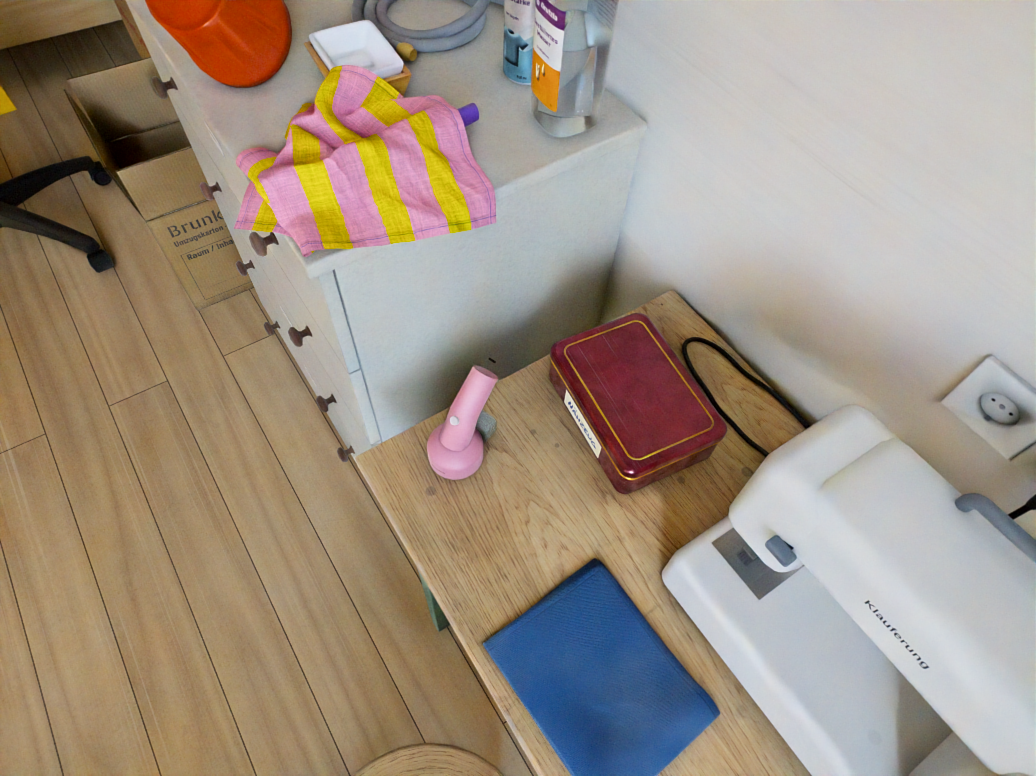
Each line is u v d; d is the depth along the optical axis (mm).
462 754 921
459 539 787
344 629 1443
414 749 922
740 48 735
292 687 1380
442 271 881
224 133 845
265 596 1475
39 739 1319
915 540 504
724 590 683
